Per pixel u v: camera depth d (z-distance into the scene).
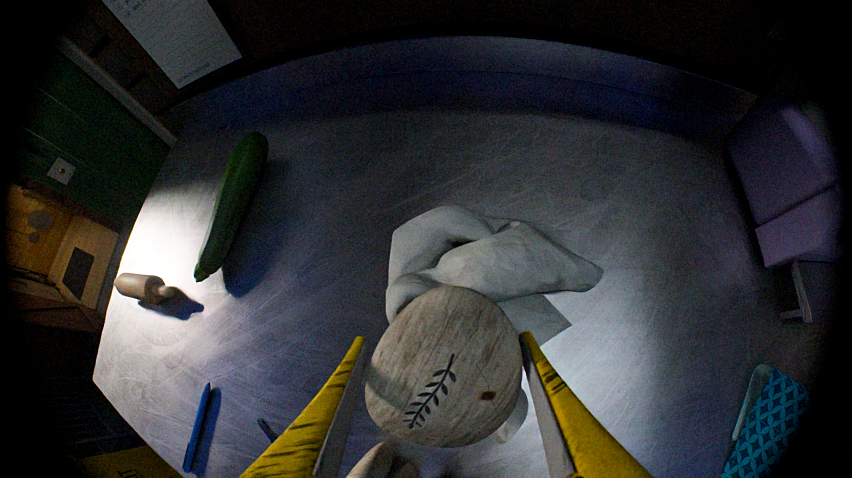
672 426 0.145
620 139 0.265
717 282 0.182
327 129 0.336
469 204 0.261
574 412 0.059
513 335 0.088
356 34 0.348
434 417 0.085
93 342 1.371
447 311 0.086
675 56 0.252
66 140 0.349
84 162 0.411
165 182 0.393
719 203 0.211
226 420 0.208
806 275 0.128
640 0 0.187
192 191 0.355
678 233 0.212
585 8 0.225
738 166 0.202
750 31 0.148
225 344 0.243
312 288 0.254
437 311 0.086
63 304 1.132
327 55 0.329
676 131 0.258
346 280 0.251
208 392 0.217
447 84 0.335
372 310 0.237
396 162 0.294
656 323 0.187
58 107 0.309
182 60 0.300
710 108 0.253
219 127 0.412
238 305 0.259
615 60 0.258
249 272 0.273
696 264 0.195
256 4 0.253
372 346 0.225
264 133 0.365
